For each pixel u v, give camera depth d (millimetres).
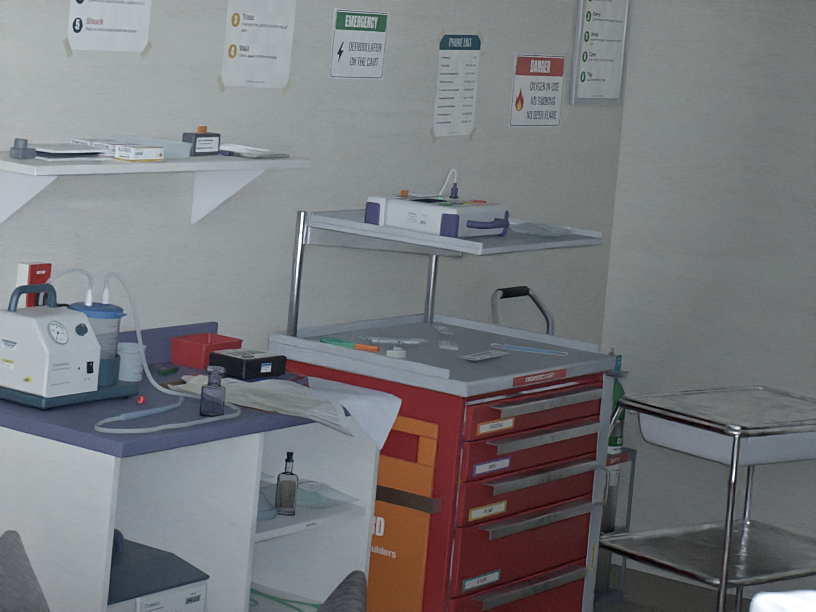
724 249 6828
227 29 5422
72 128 5010
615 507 6915
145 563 4748
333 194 5834
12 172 4751
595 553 5772
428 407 5289
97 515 4430
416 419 5288
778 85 6746
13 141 4862
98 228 5108
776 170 6739
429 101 6160
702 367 6856
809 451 6047
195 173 5363
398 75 6029
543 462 5531
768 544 6255
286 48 5617
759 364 6746
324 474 5226
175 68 5279
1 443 4589
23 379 4621
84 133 5043
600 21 6859
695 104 6904
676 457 6895
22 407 4640
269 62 5566
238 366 5159
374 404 5067
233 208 5501
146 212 5239
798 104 6706
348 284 5922
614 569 7001
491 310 6514
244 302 5568
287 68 5628
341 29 5793
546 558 5583
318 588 5223
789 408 6164
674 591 6878
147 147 4878
